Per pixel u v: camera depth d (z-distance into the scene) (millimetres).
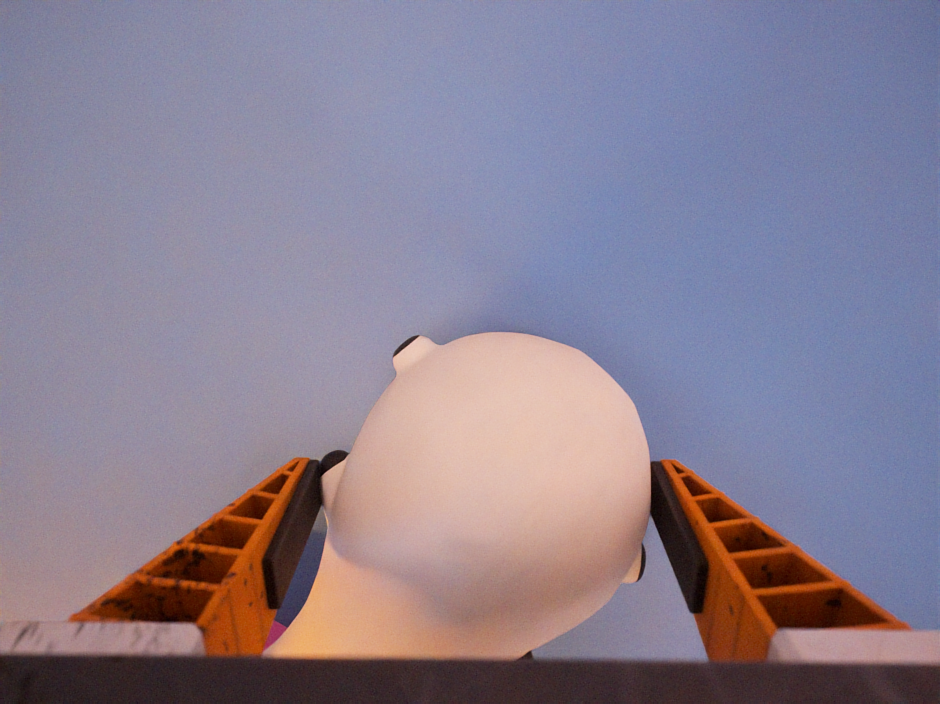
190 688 58
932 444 171
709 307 171
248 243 170
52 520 165
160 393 168
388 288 170
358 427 168
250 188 171
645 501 121
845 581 95
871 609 89
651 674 59
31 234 169
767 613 93
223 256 170
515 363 119
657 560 168
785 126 174
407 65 174
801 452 170
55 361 168
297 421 168
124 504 166
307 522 128
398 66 173
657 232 172
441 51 174
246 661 60
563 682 58
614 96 174
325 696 57
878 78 176
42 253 169
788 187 174
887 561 169
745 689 57
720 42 175
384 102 173
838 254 173
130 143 171
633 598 167
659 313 171
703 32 175
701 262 172
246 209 171
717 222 173
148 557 165
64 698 57
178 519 166
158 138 171
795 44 176
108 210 170
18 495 166
